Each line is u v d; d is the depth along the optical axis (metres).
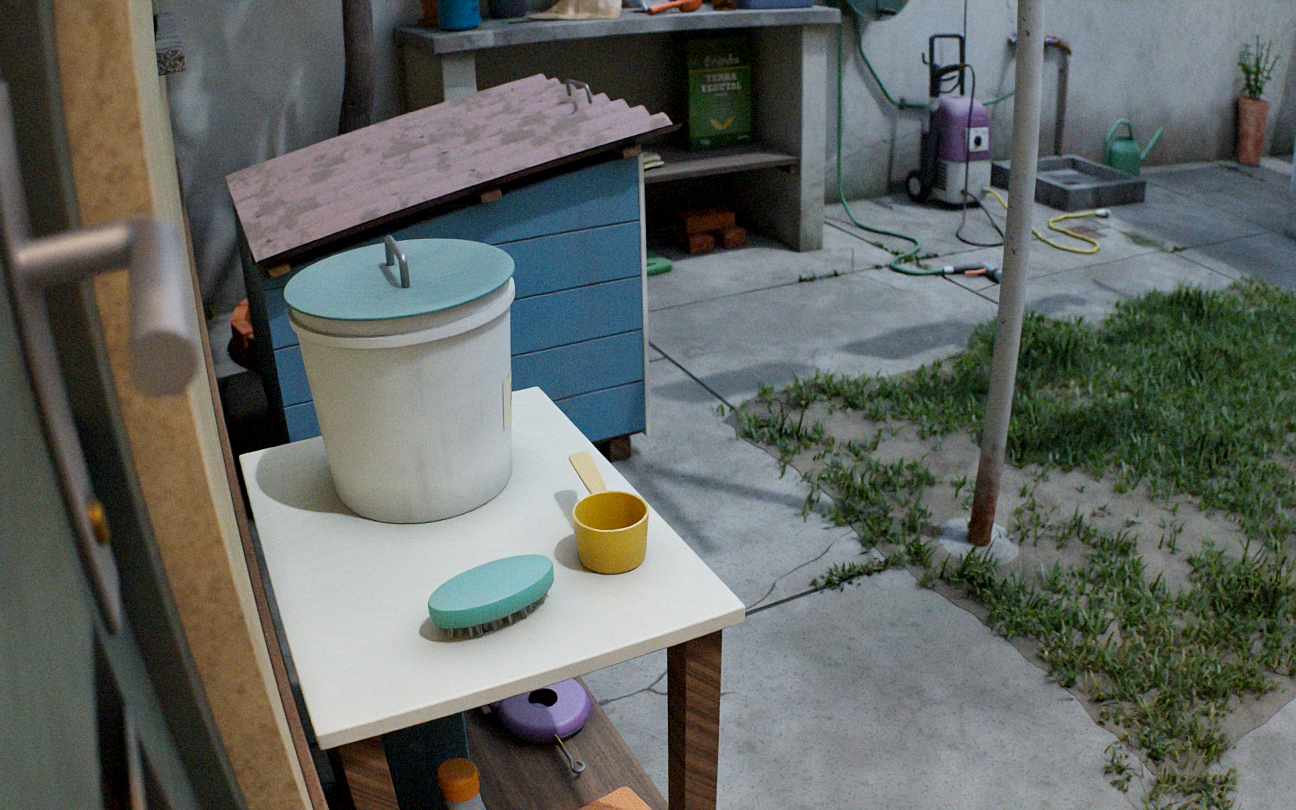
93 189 0.361
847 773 1.470
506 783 1.264
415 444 1.037
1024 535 1.975
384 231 2.595
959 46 3.966
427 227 1.918
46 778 0.189
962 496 2.143
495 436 1.097
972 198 4.052
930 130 3.948
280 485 1.163
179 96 2.940
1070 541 1.968
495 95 2.529
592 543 0.980
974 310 3.086
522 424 1.279
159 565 0.411
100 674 0.319
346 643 0.909
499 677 0.867
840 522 2.066
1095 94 4.566
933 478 2.180
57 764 0.203
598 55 3.488
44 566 0.252
